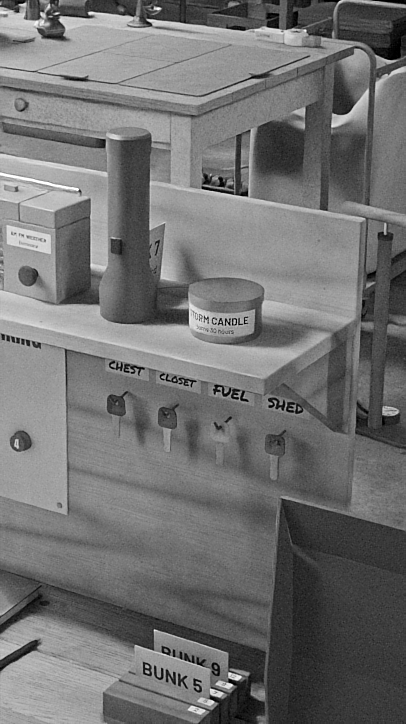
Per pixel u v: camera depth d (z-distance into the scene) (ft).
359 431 14.413
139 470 6.439
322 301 5.822
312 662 5.564
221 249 5.960
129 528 6.549
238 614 6.413
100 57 14.970
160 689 5.944
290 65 14.858
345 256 5.725
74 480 6.613
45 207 5.761
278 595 5.413
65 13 16.772
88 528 6.651
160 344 5.520
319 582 5.436
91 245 6.232
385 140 16.658
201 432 6.242
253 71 14.431
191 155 13.808
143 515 6.495
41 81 14.145
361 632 5.423
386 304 14.054
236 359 5.412
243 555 6.317
